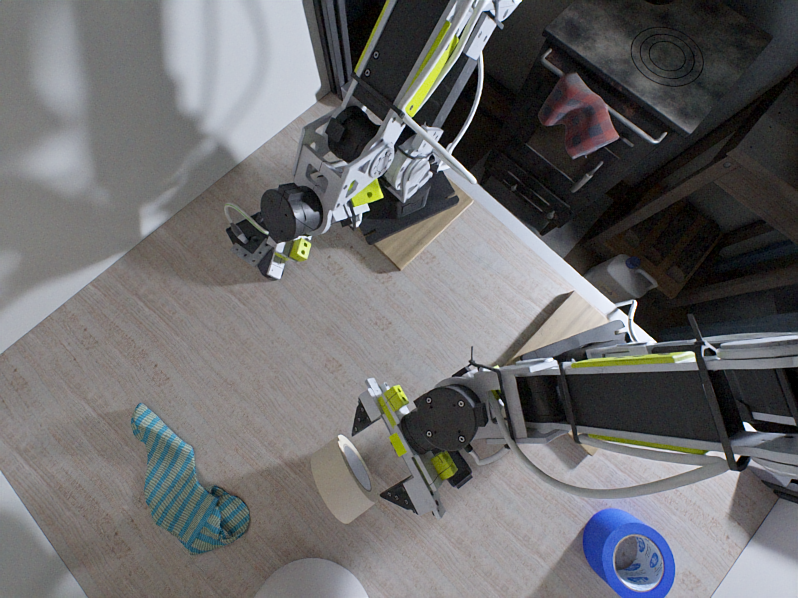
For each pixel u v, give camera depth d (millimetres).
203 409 549
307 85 625
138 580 497
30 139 383
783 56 911
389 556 507
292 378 560
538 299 593
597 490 247
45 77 354
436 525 516
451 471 393
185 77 457
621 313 592
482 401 330
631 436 255
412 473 392
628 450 250
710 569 507
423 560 506
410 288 595
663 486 218
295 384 558
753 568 486
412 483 392
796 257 1277
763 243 1326
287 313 583
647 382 245
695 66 808
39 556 482
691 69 806
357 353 570
